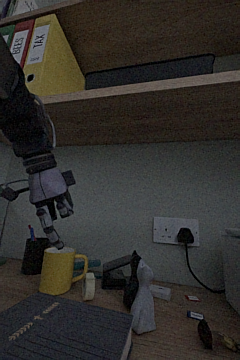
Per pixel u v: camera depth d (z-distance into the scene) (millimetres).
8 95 195
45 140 290
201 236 511
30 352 177
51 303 273
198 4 495
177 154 592
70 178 324
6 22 577
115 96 392
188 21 539
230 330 294
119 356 179
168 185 573
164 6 505
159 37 592
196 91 361
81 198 637
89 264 495
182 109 423
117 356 179
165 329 285
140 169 611
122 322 237
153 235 536
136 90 378
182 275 497
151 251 533
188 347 248
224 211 513
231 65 629
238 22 533
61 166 695
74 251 423
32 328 213
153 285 427
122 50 648
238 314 347
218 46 610
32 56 484
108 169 641
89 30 585
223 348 251
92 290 353
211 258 491
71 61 625
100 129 550
